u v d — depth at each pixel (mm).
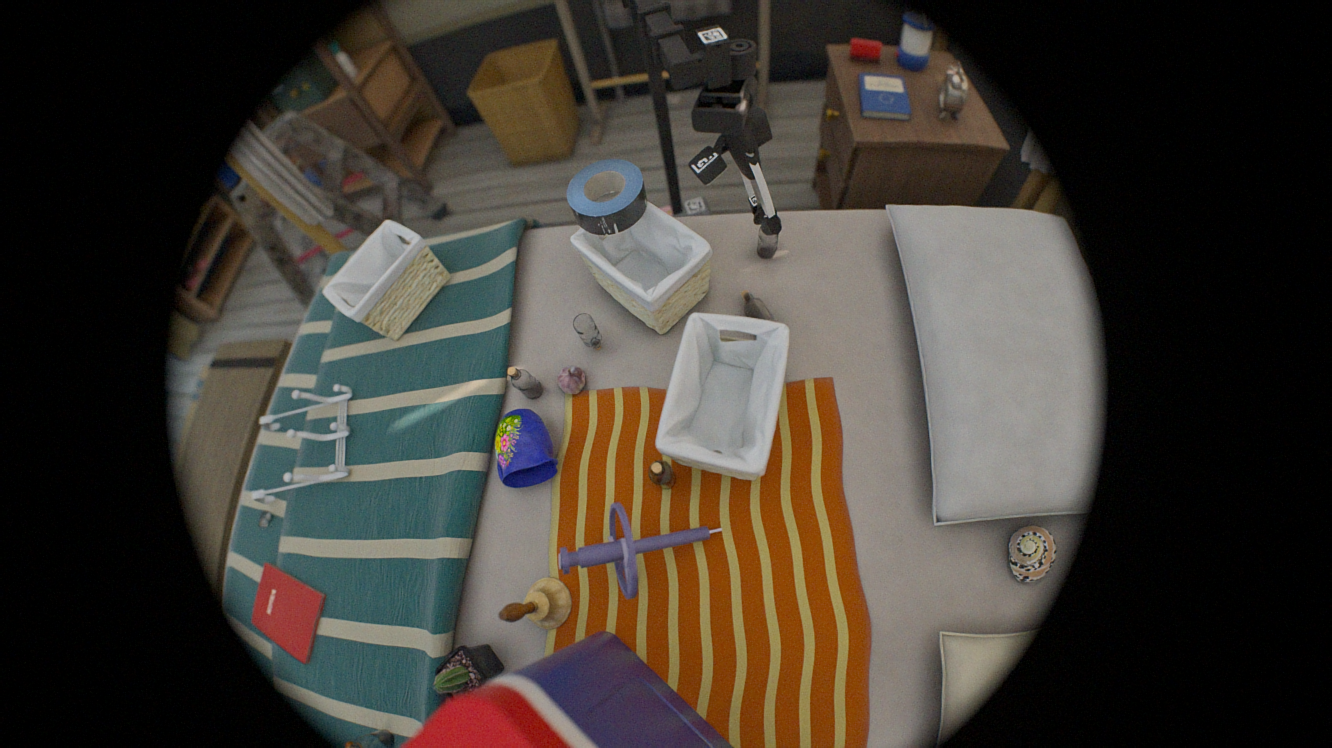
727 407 714
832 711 523
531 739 266
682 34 515
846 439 668
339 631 707
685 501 682
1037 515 508
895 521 605
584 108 2089
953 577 556
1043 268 568
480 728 269
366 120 1664
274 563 794
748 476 647
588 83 1767
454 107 2173
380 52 1649
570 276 922
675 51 496
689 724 490
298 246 2198
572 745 291
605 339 839
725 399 719
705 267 746
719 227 890
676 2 1399
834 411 688
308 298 1615
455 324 932
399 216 1588
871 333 728
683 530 665
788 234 847
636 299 716
